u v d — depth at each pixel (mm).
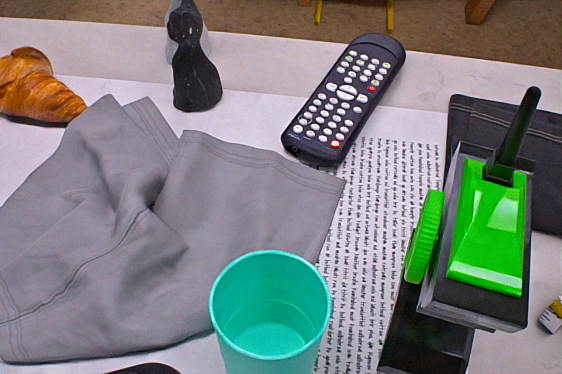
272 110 627
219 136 605
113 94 639
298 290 435
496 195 331
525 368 466
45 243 493
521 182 344
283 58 676
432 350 443
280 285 441
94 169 567
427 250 336
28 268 492
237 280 423
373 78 628
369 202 559
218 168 572
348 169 582
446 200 363
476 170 349
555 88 656
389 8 1911
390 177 577
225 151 586
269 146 598
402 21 1898
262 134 607
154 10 1917
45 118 595
